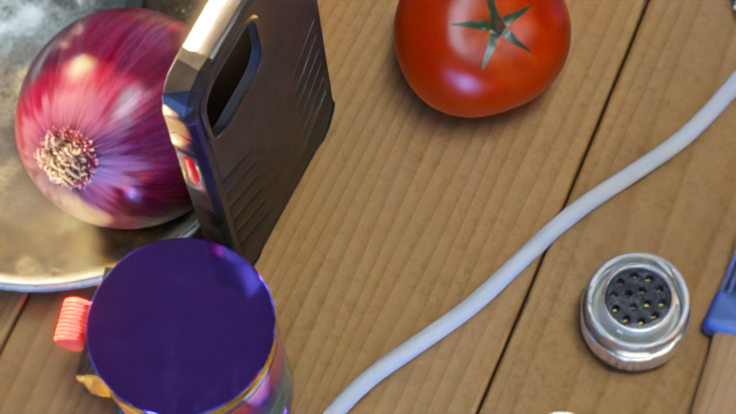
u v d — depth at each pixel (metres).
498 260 0.768
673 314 0.731
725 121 0.785
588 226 0.771
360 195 0.781
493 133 0.788
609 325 0.730
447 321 0.752
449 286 0.765
